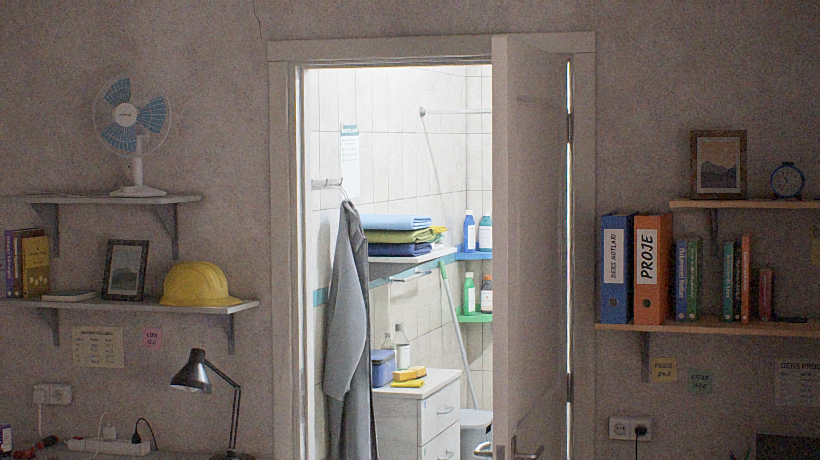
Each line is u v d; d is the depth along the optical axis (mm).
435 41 4297
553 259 3985
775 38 3984
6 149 4834
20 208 4832
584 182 4179
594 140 4162
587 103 4159
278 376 4547
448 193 6782
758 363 4063
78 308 4498
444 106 6693
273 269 4526
